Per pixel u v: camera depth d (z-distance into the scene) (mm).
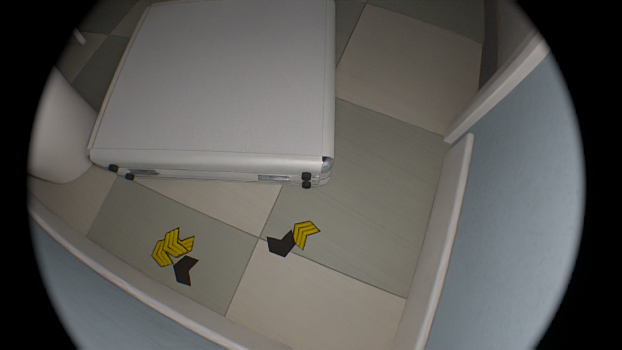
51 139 332
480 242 259
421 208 413
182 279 378
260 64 386
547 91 213
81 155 406
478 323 210
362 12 552
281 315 366
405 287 376
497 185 264
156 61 394
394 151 444
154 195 423
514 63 269
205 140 347
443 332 257
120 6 588
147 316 267
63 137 354
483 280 229
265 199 419
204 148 344
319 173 356
